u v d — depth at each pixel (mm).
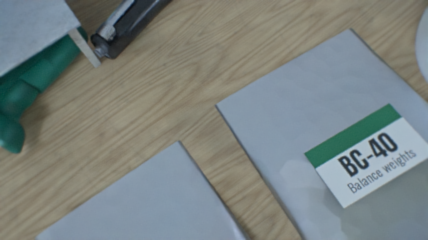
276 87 352
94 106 378
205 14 403
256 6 397
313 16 381
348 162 294
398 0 373
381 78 331
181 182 329
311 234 289
